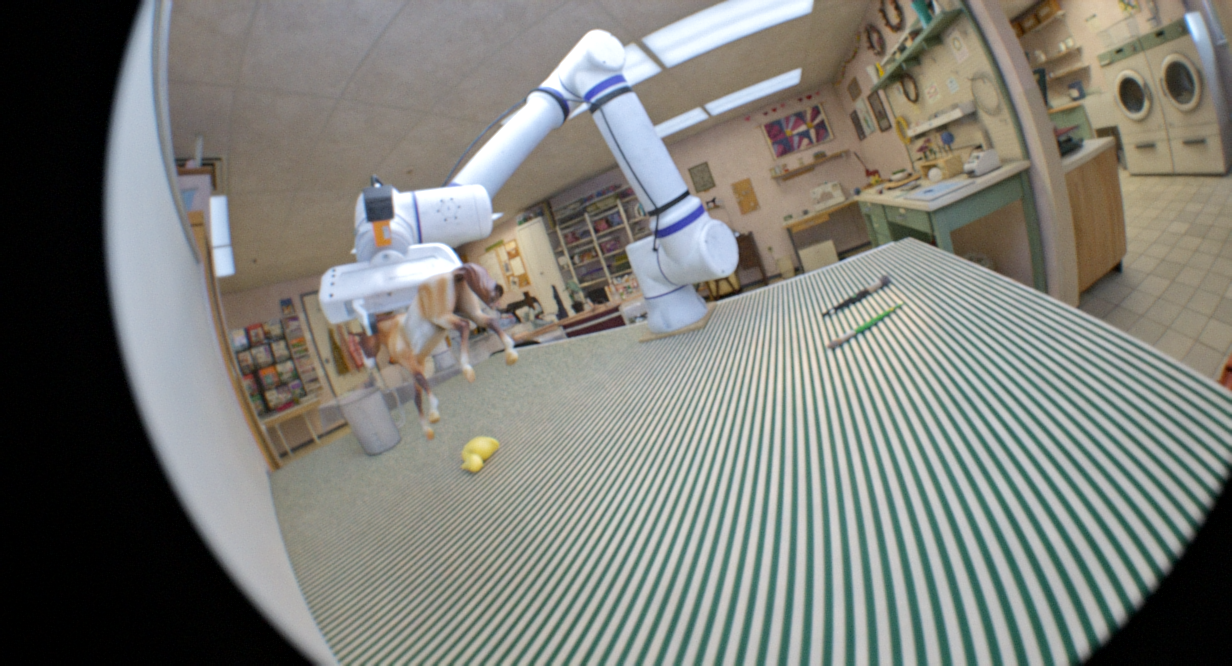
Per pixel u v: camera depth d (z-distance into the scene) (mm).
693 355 772
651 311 1023
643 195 884
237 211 836
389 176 1993
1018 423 193
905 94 2291
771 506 259
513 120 762
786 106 4528
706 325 969
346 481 314
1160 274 603
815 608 123
